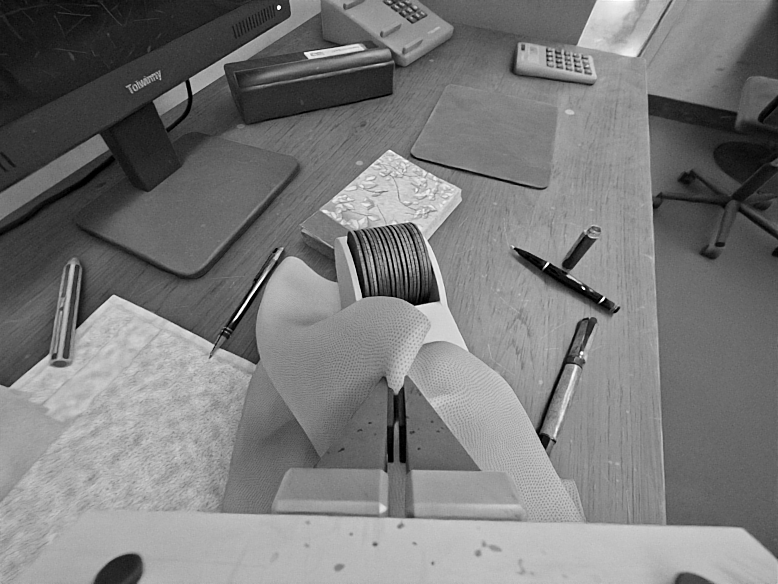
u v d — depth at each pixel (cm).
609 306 33.7
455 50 69.0
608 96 60.0
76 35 25.3
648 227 41.5
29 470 24.7
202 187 41.1
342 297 28.9
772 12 155.5
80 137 27.9
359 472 7.6
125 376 28.8
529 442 18.8
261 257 37.1
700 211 153.9
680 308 123.7
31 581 5.0
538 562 5.1
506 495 6.9
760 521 87.1
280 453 25.4
